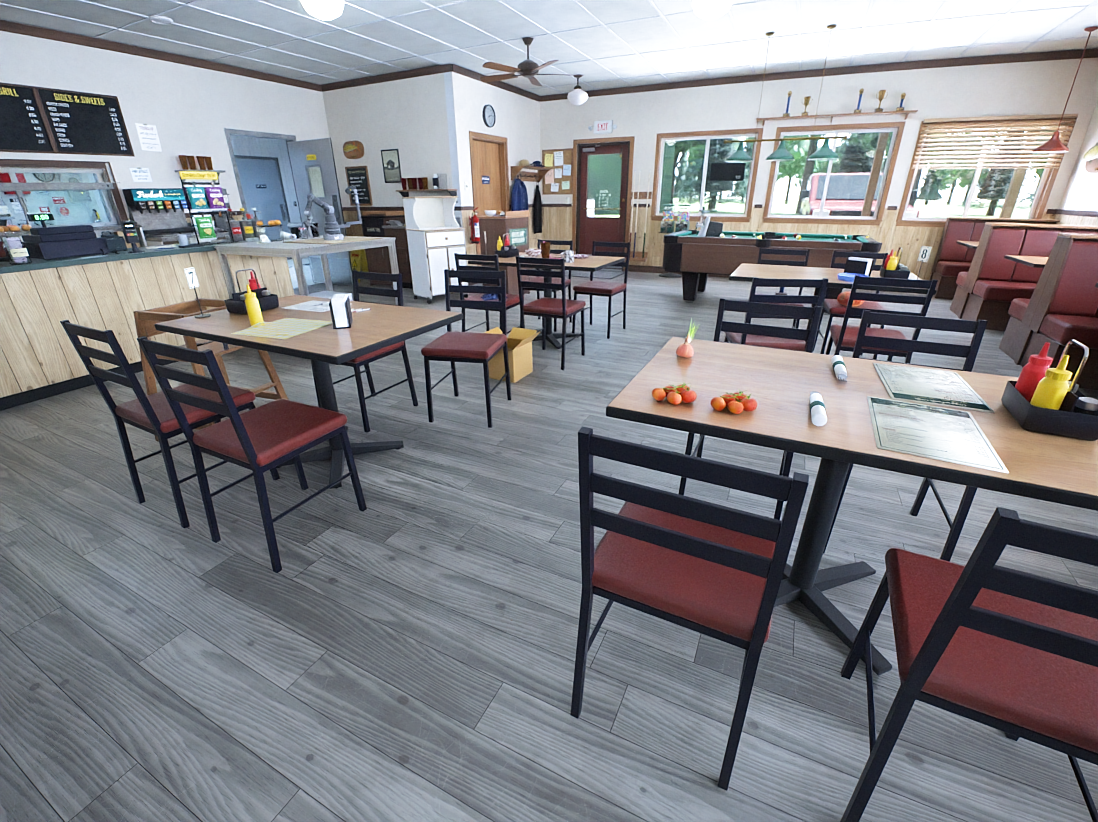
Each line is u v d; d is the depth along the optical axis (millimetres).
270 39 5099
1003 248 4836
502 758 1155
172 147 5640
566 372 3716
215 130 6024
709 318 5325
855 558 1786
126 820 1026
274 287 4708
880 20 4636
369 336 1903
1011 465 959
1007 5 4172
